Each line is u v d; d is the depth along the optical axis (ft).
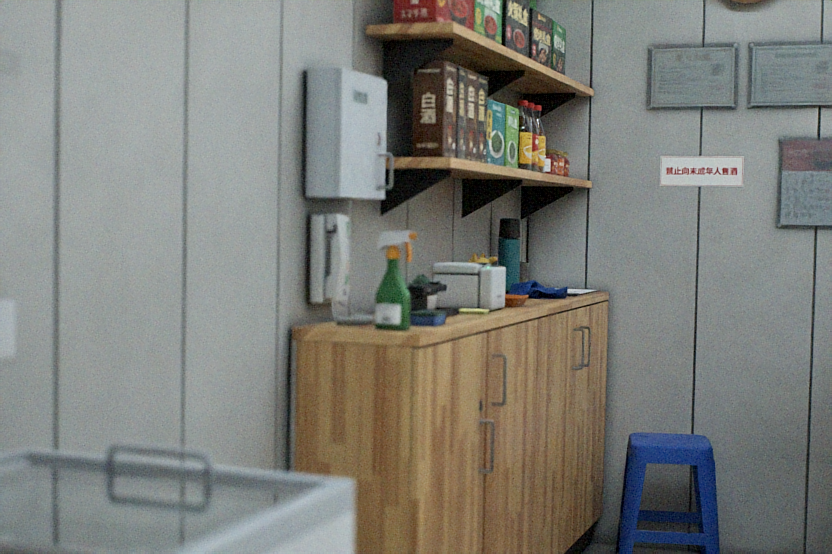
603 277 15.659
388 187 10.316
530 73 13.315
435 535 9.731
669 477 15.470
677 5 15.225
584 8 15.614
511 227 14.333
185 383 8.228
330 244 9.934
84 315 7.157
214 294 8.548
